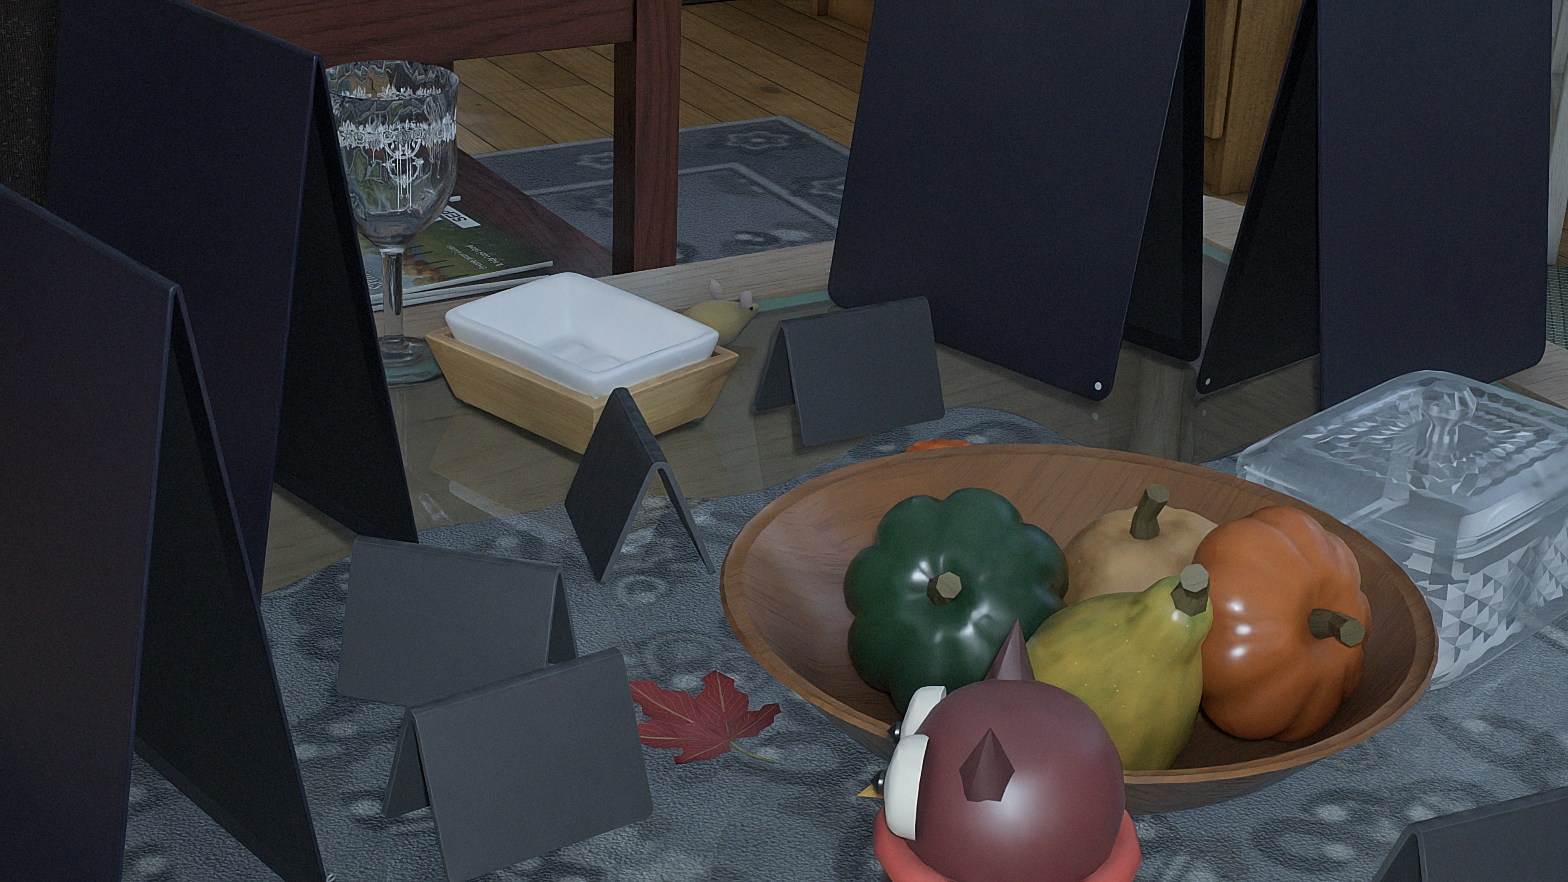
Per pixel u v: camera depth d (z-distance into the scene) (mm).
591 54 3533
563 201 2875
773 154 3083
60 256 714
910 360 1185
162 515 754
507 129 3167
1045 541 863
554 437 1142
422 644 916
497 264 2203
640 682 930
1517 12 1222
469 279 2172
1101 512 990
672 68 2112
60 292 716
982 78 1250
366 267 2183
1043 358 1244
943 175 1275
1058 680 800
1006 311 1257
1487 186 1232
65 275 713
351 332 975
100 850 730
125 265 685
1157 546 879
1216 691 828
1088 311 1221
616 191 2174
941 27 1265
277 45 915
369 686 921
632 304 1192
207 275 968
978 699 690
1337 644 838
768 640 854
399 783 835
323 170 934
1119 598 797
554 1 2033
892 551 865
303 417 1045
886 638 856
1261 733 833
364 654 921
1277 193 1186
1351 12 1130
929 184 1283
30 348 734
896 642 854
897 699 861
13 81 1587
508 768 822
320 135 924
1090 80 1204
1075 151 1215
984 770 657
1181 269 1254
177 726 830
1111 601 799
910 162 1290
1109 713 789
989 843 661
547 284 1212
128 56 997
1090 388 1225
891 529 871
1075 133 1214
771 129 3186
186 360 685
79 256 705
